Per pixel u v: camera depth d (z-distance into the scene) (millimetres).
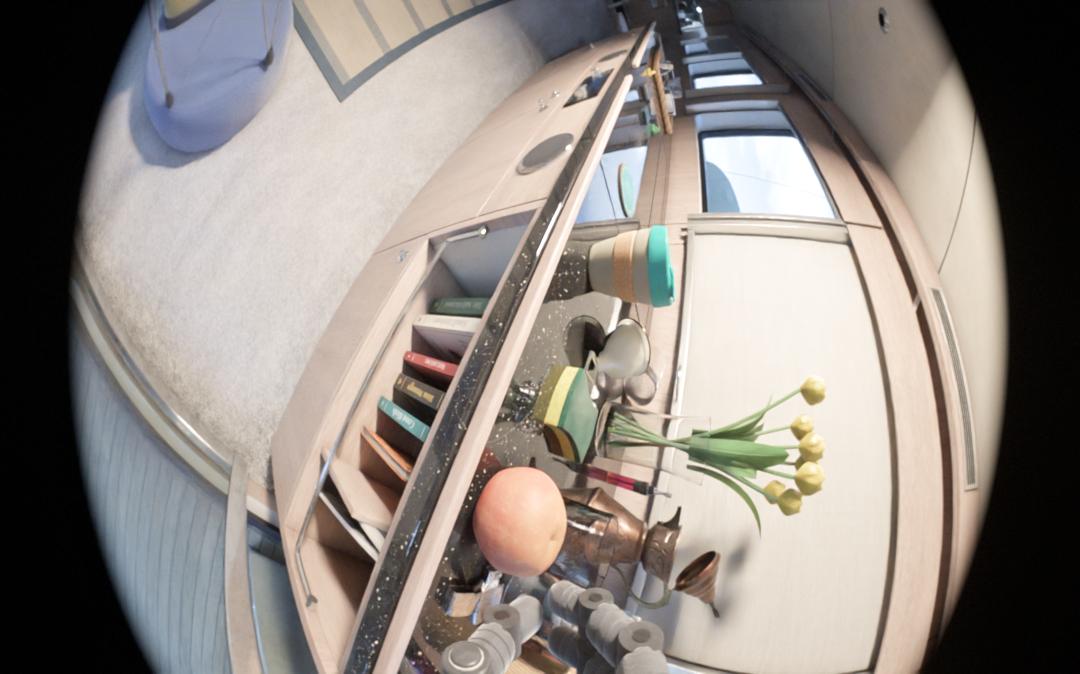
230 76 266
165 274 262
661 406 654
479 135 955
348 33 633
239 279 493
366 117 785
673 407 601
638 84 672
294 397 564
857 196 495
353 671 122
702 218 839
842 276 492
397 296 507
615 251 357
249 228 504
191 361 356
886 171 391
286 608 410
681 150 1193
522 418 282
